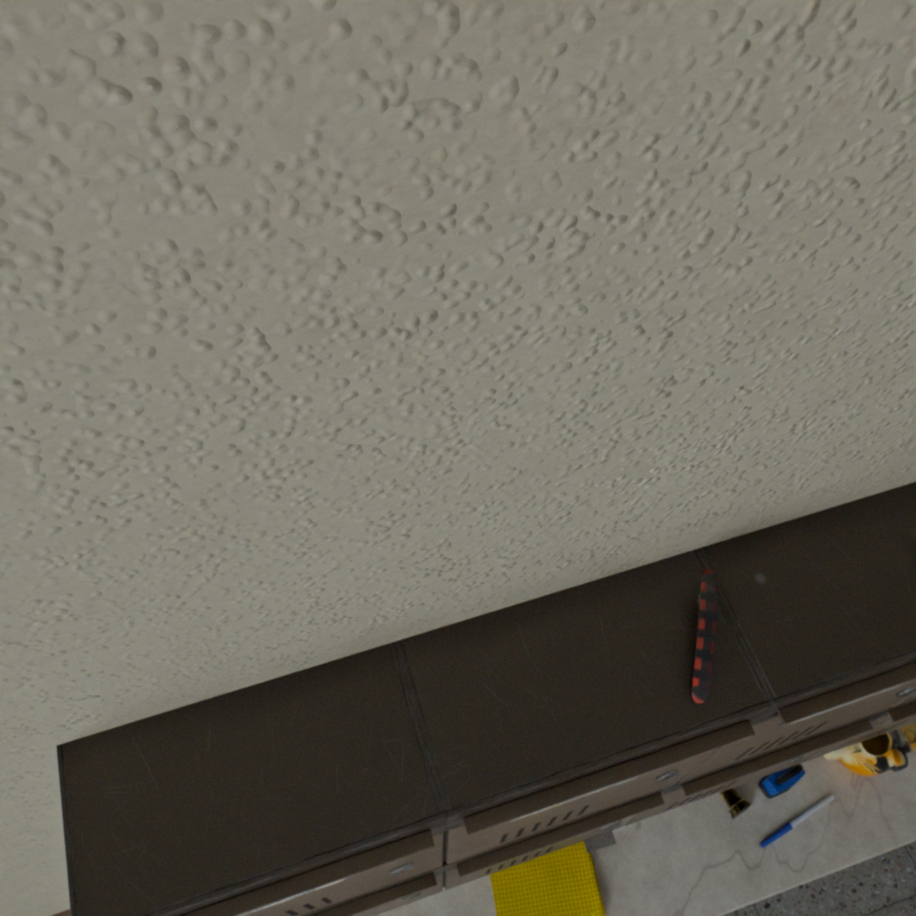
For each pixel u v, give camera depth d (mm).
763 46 288
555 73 271
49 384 316
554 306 372
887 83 322
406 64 252
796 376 501
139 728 631
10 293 277
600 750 625
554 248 341
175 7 218
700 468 569
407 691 646
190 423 361
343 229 298
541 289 360
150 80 232
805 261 404
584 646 664
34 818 756
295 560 497
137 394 336
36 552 406
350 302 330
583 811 845
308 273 310
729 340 443
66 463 358
